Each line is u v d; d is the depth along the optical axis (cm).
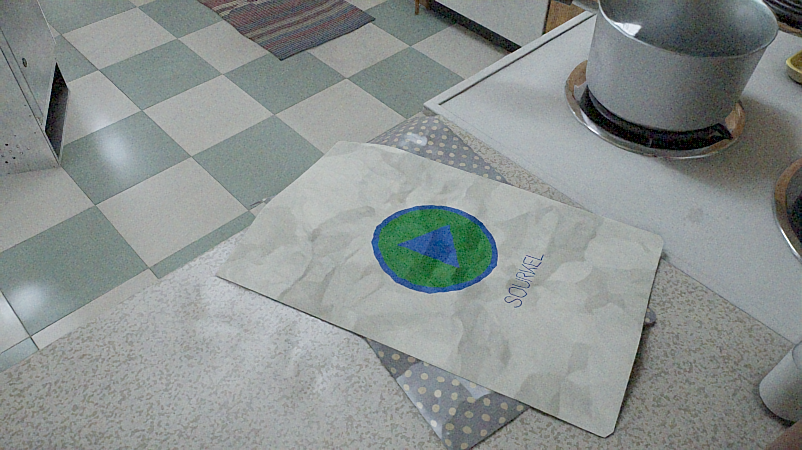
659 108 63.1
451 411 44.7
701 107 62.5
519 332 48.1
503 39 238.9
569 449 43.2
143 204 184.1
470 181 60.1
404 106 217.2
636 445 43.5
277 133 206.3
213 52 236.6
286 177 192.7
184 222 179.7
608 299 50.7
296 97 219.3
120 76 225.4
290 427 43.9
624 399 45.8
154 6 257.6
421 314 49.4
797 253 56.5
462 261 52.9
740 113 69.8
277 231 54.4
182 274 52.5
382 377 46.6
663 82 60.9
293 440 43.3
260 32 245.2
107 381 45.9
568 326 48.2
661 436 44.0
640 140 66.7
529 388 45.7
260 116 212.0
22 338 153.6
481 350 47.5
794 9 83.4
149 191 187.6
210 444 43.0
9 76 169.9
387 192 58.9
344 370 46.9
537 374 46.2
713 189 62.2
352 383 46.2
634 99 63.8
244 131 206.7
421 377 46.5
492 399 45.4
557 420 44.6
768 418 45.0
